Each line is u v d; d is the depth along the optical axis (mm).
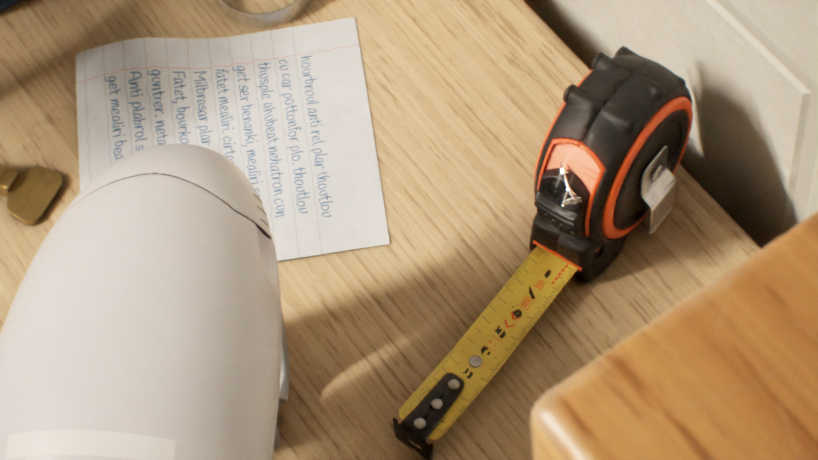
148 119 744
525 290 685
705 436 198
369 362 683
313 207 719
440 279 699
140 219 563
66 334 539
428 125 735
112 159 738
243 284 558
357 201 719
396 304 694
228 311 549
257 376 547
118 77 748
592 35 773
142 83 747
